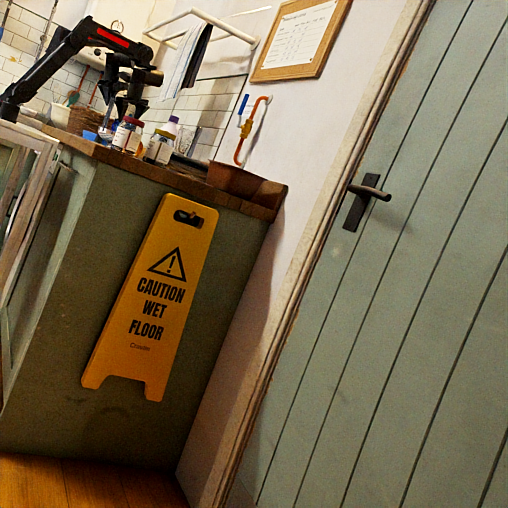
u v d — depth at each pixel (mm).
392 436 975
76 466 1410
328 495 1061
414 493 917
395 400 988
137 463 1500
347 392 1084
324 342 1177
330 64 1501
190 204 1351
